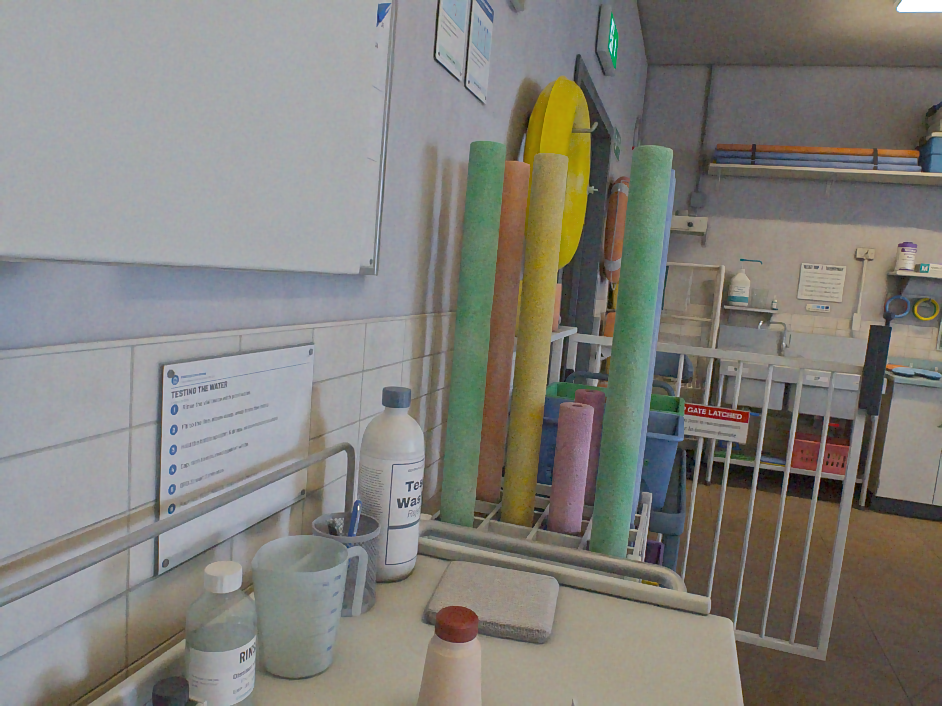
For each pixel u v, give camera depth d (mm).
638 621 828
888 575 3302
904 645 2612
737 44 4469
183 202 270
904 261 4506
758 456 2343
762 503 4322
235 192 300
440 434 1439
